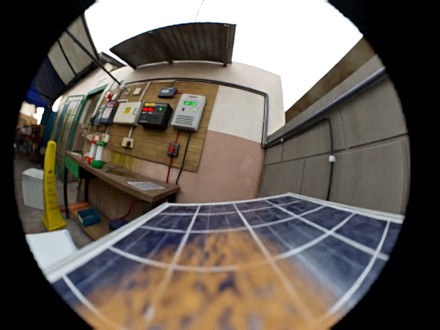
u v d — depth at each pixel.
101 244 0.095
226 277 0.080
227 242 0.152
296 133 0.492
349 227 0.070
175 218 0.263
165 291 0.056
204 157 0.950
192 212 0.313
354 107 0.124
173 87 0.991
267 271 0.077
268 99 0.954
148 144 0.954
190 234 0.184
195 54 0.891
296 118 0.513
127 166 0.959
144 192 0.481
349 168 0.170
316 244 0.086
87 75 1.185
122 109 0.900
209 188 0.933
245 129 0.960
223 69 1.013
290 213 0.217
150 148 0.951
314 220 0.148
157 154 0.946
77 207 0.653
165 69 1.033
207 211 0.318
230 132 0.960
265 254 0.108
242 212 0.285
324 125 0.294
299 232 0.132
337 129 0.224
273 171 0.726
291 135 0.540
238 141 0.954
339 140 0.218
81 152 0.772
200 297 0.054
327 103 0.257
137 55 0.790
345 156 0.190
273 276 0.067
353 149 0.156
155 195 0.496
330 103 0.224
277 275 0.067
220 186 0.933
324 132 0.296
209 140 0.959
